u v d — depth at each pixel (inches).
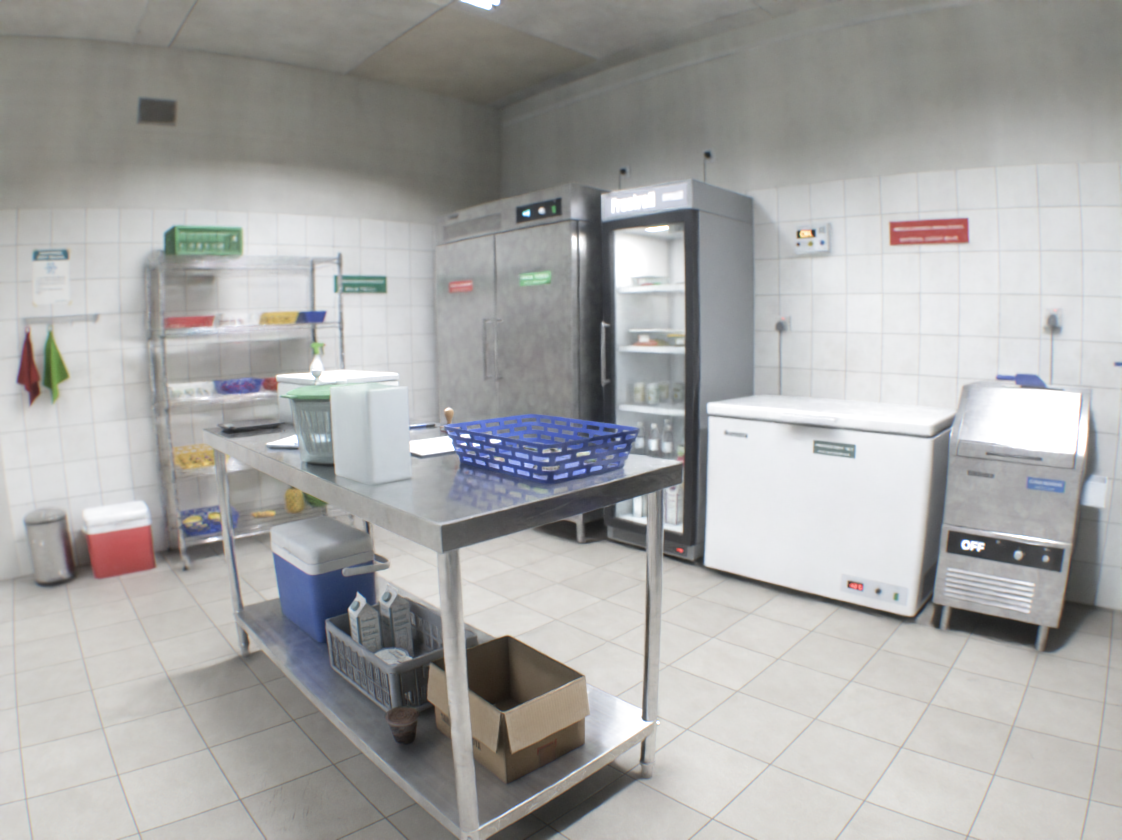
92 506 126.18
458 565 45.84
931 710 73.48
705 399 130.39
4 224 106.96
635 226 132.97
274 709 78.26
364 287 171.41
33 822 48.51
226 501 88.70
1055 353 98.45
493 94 183.30
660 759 69.72
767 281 140.10
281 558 86.87
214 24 119.55
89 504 125.67
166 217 132.87
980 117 102.10
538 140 186.65
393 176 174.11
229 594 115.67
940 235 111.37
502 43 146.68
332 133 159.73
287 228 154.52
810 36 123.87
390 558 139.09
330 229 162.85
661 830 57.78
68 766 59.21
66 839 47.67
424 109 178.40
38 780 55.30
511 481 55.35
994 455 85.55
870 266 122.74
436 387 190.96
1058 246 95.69
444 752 59.73
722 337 133.19
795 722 75.02
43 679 76.86
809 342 134.52
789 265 135.79
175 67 128.43
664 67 151.32
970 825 51.70
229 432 83.99
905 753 65.62
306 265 158.29
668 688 85.58
